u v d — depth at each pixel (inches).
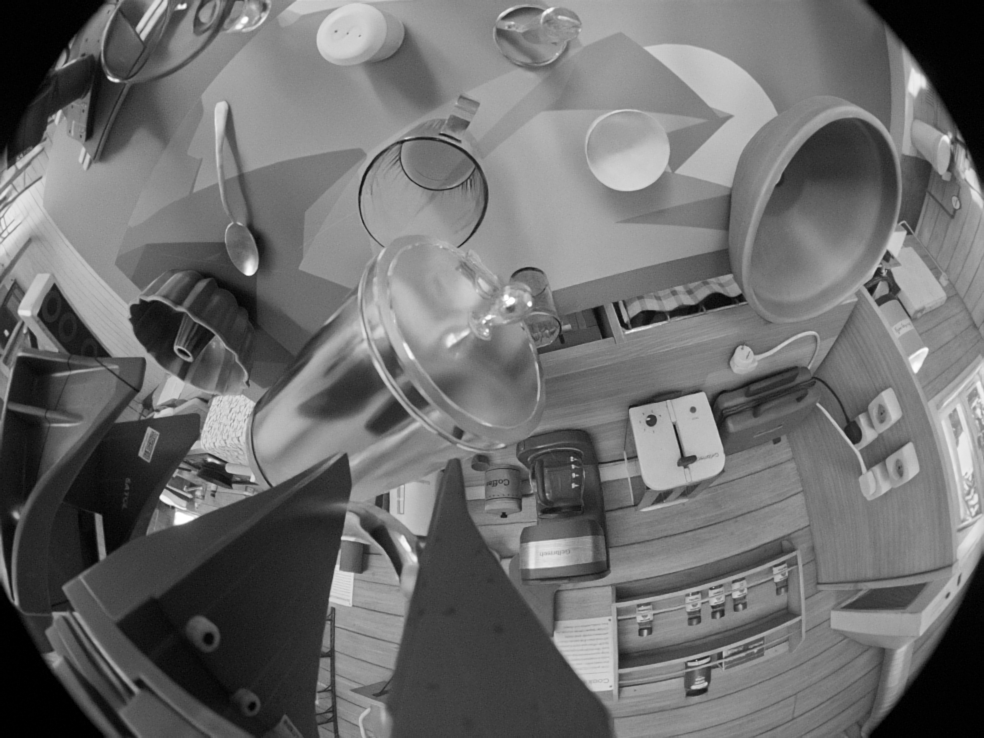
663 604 26.04
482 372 3.77
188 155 8.25
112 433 3.42
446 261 4.35
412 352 3.08
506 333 4.68
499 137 10.27
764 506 26.57
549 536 22.55
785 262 11.25
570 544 21.55
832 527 17.20
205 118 7.16
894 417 9.38
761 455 29.63
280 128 8.79
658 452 20.98
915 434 7.21
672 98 8.03
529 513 38.57
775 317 10.82
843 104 2.76
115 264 11.46
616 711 19.86
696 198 11.59
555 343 26.93
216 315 13.31
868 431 12.65
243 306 16.76
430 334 3.37
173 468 3.86
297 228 12.96
